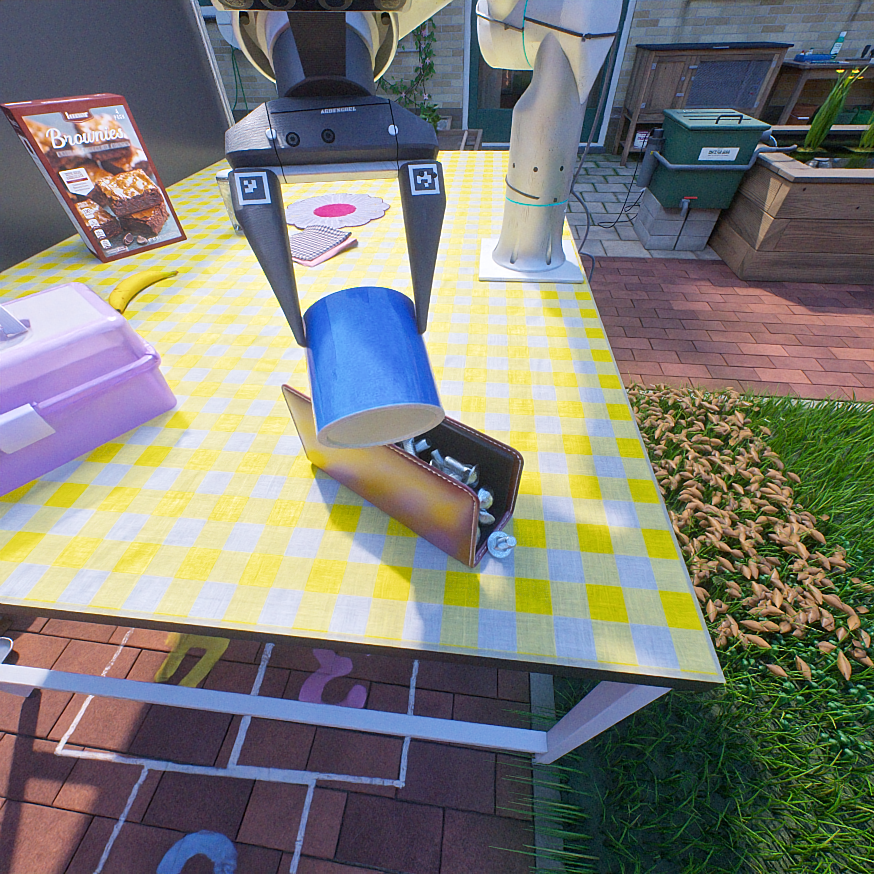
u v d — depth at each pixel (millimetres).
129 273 895
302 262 904
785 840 803
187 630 381
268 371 630
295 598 380
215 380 617
